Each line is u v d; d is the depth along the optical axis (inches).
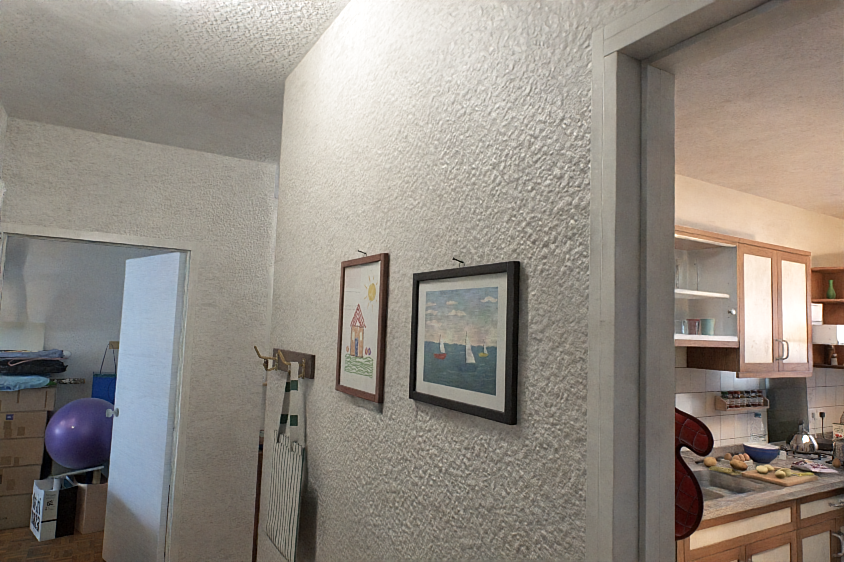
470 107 43.16
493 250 39.31
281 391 79.22
